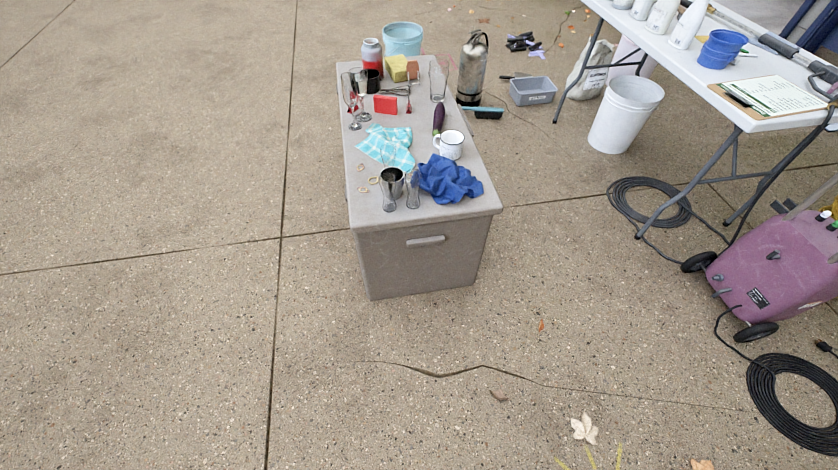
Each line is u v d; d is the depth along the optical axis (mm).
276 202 1935
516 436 1242
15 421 1268
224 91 2635
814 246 1166
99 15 3496
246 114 2451
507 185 2021
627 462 1195
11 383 1348
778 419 1271
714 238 1788
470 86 2356
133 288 1603
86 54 2991
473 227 1257
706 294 1590
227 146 2234
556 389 1339
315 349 1432
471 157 1332
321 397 1320
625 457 1204
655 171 2098
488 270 1667
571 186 2017
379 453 1209
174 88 2659
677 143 2262
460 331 1480
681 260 1704
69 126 2361
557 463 1193
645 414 1286
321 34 3240
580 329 1487
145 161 2144
